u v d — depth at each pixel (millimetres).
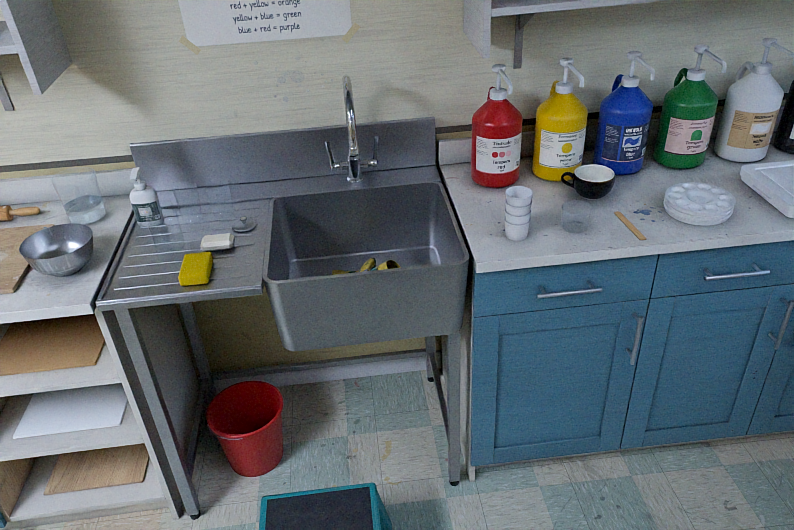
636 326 1856
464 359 2016
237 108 1984
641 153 1962
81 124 1963
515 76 2020
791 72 2112
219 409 2259
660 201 1855
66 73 1880
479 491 2159
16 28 1563
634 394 2009
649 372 1963
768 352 1966
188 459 2136
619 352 1905
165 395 2115
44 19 1716
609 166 1983
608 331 1867
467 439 2132
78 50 1850
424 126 2044
